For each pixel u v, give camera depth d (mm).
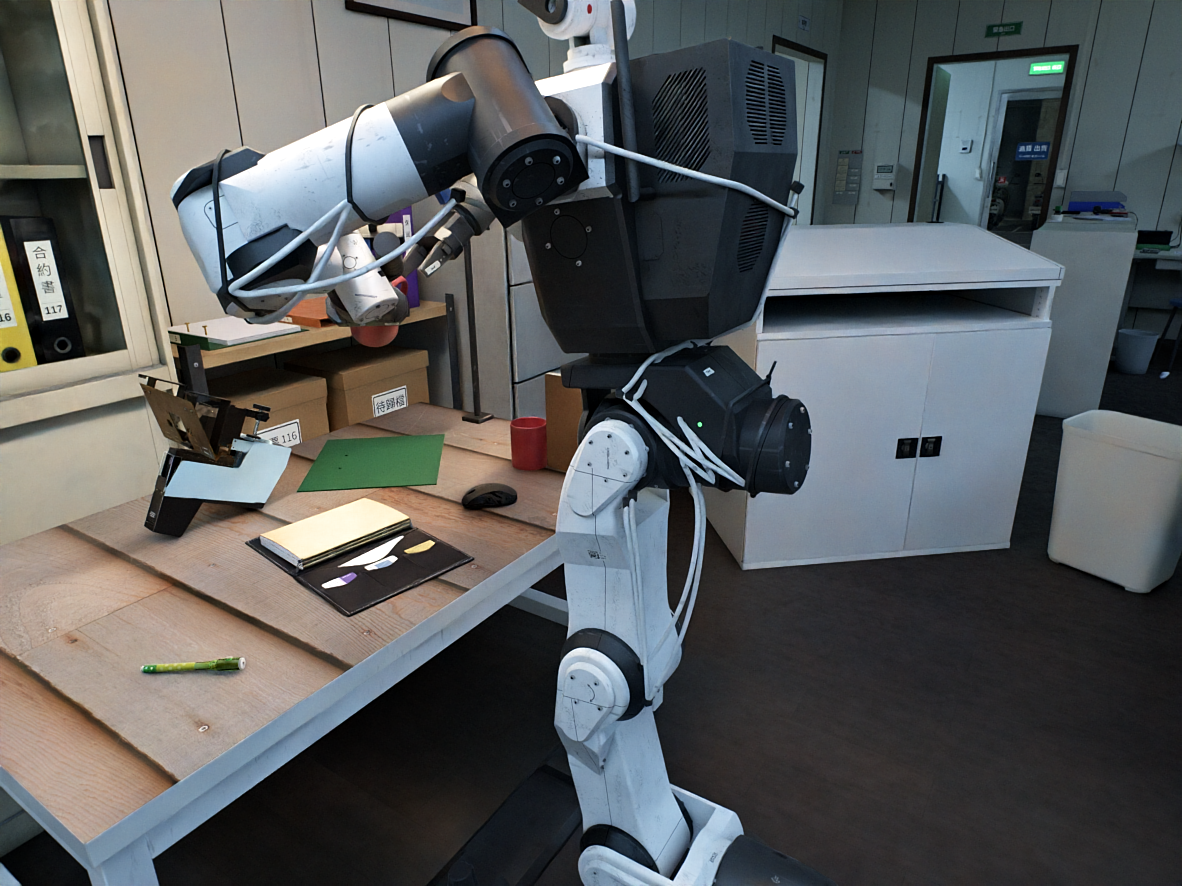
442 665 2142
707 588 2514
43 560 1288
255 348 1855
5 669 1003
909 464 2574
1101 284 3866
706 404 862
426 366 2624
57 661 1018
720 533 2855
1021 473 2647
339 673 985
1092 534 2509
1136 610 2354
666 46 3996
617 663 1039
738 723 1901
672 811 1214
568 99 773
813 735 1857
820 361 2403
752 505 2545
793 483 879
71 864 1539
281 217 670
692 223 773
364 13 2434
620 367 911
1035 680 2042
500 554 1284
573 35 844
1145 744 1812
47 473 1522
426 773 1758
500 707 1971
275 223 671
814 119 6168
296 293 749
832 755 1793
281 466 1488
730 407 846
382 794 1700
